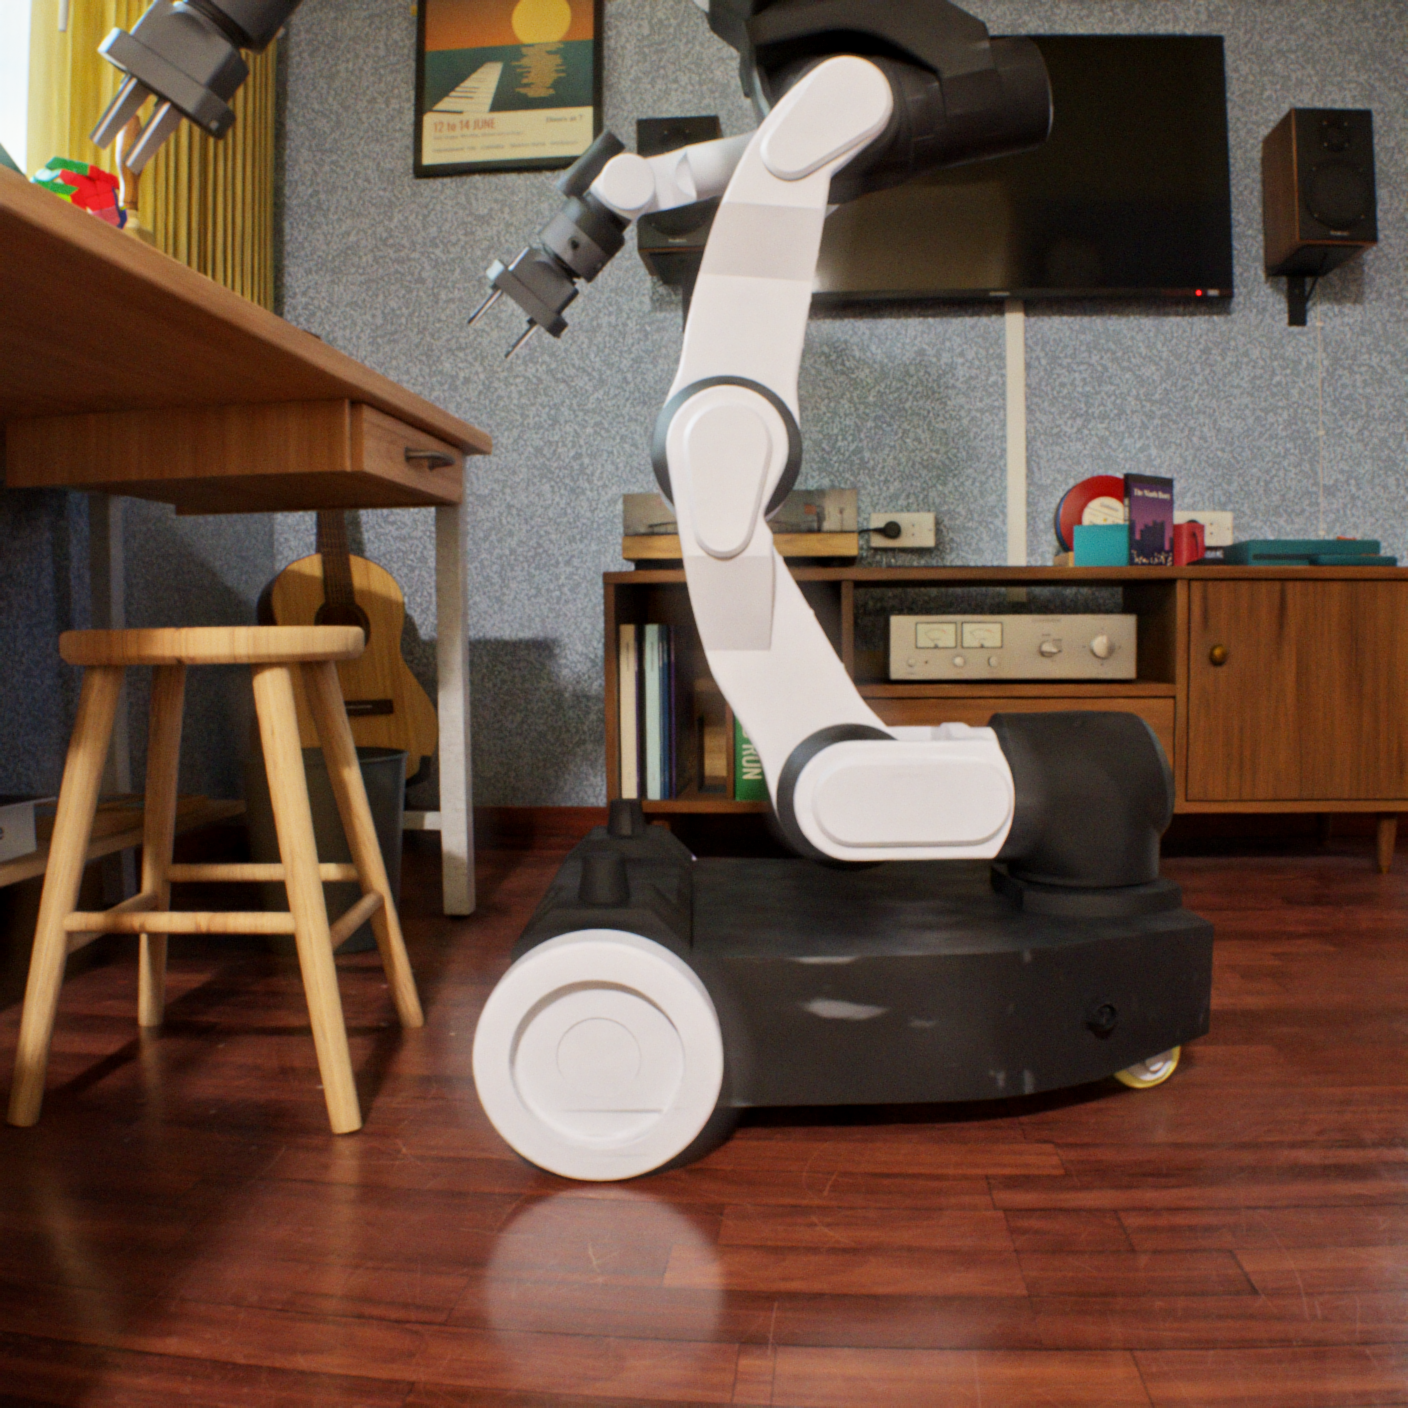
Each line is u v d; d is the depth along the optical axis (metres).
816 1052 1.033
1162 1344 0.722
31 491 1.854
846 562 2.203
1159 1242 0.854
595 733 2.693
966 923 1.139
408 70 2.638
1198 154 2.415
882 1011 1.032
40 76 1.750
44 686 1.893
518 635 2.694
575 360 2.642
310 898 1.089
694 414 1.130
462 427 1.757
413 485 1.624
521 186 2.630
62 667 1.942
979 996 1.033
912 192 2.477
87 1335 0.727
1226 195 2.415
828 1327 0.759
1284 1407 0.648
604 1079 0.988
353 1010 1.436
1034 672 2.157
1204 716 2.110
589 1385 0.697
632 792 2.251
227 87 0.937
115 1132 1.055
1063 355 2.543
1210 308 2.508
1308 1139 1.019
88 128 1.861
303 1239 0.871
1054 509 2.567
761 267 1.158
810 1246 0.867
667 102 2.588
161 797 1.296
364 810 1.315
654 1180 0.981
